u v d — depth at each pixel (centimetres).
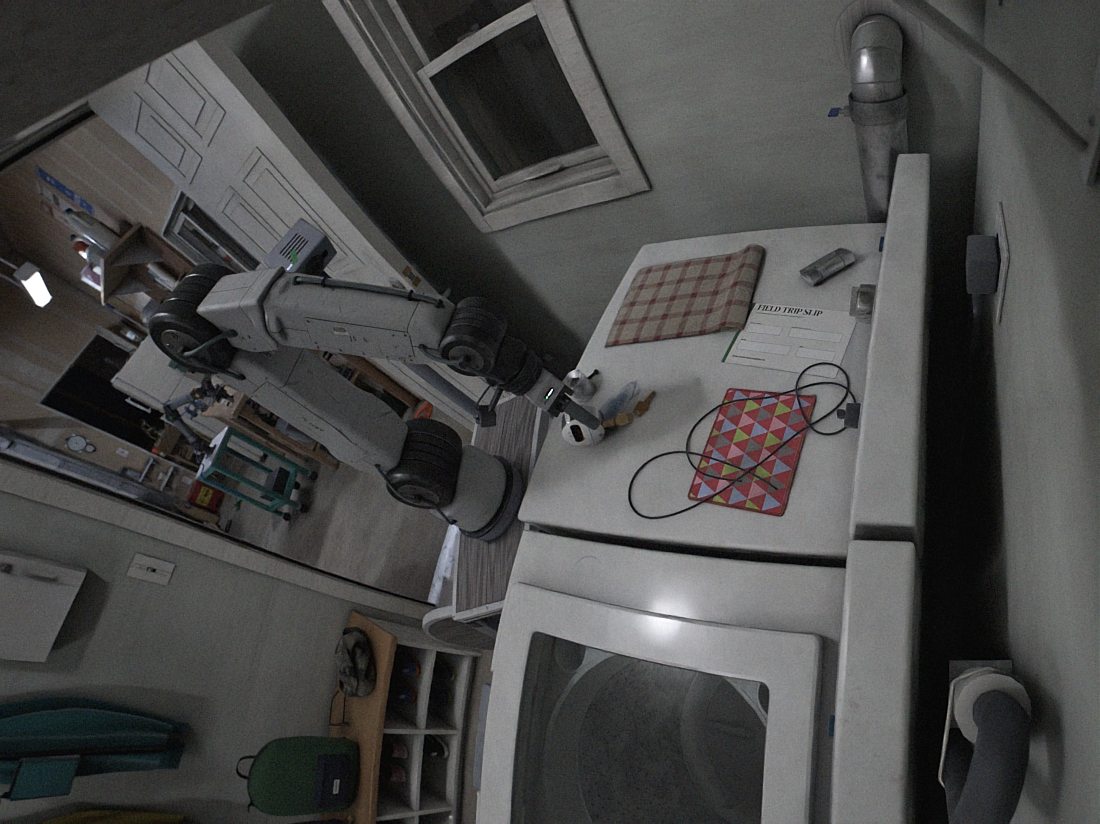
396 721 75.5
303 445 145.9
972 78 73.0
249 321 16.1
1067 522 25.2
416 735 79.5
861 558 38.8
